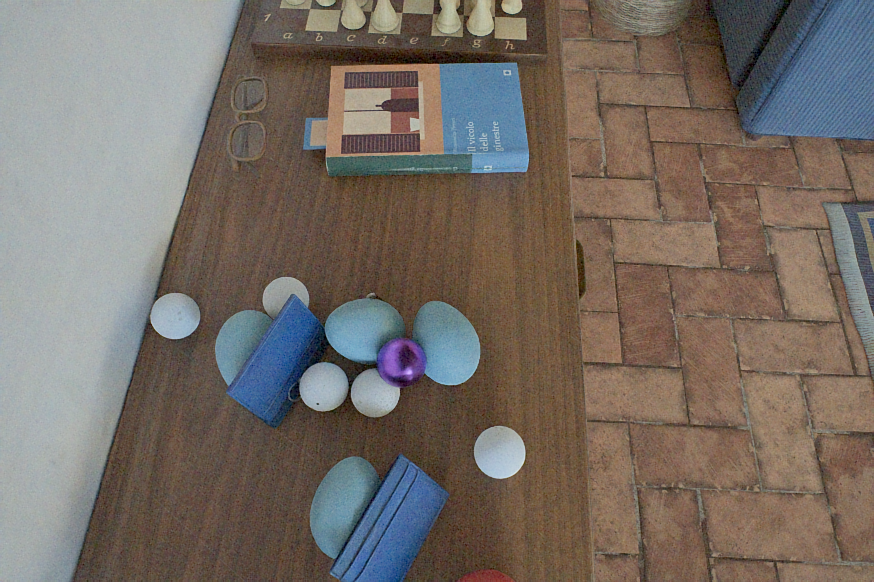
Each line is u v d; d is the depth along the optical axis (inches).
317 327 22.22
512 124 26.56
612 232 63.16
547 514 20.34
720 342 57.56
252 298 23.92
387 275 24.47
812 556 48.96
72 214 18.61
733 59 68.23
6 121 15.63
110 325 21.03
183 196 26.28
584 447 21.39
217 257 24.76
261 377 20.32
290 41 29.34
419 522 19.48
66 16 17.80
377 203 26.08
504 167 26.35
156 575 19.33
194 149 27.15
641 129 69.64
